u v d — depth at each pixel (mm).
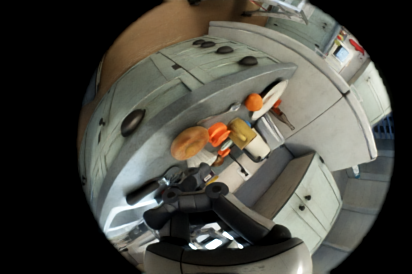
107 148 114
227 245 151
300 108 519
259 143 576
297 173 565
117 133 138
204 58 292
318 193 457
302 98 464
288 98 543
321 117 430
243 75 204
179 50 312
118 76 222
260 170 779
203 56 299
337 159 450
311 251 267
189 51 319
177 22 226
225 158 750
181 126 172
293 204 412
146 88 198
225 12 313
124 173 102
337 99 284
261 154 572
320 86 326
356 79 344
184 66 248
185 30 354
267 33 291
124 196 122
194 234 151
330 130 417
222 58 290
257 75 214
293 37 553
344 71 531
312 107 446
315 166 509
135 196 144
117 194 92
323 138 491
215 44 358
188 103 154
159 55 293
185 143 172
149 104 189
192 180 90
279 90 426
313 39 393
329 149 484
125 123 130
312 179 484
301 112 531
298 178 509
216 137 267
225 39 431
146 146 127
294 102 527
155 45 304
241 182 727
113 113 156
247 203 676
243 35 383
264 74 228
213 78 235
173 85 211
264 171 781
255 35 343
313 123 502
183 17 204
